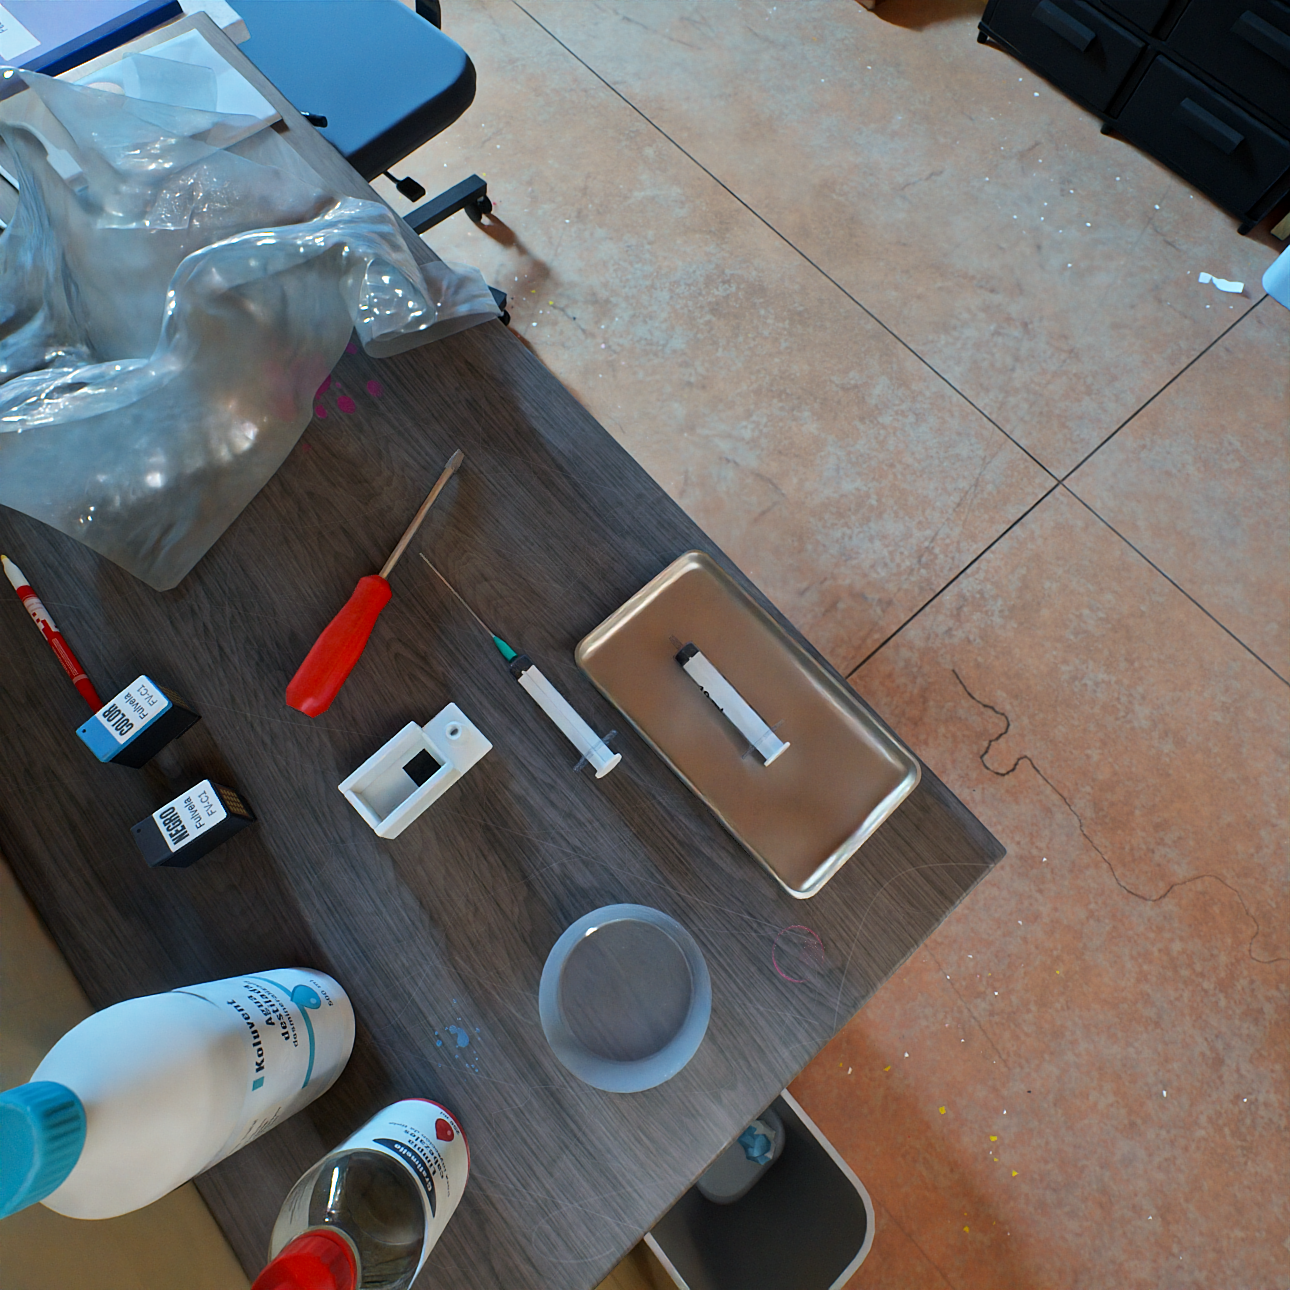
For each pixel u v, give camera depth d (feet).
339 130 3.658
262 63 3.759
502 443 1.711
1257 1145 3.774
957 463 4.992
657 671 1.541
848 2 6.431
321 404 1.729
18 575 1.548
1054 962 4.016
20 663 1.511
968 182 5.810
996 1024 3.910
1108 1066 3.864
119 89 2.004
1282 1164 3.752
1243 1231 3.655
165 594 1.569
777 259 5.497
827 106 6.024
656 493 1.683
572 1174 1.263
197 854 1.351
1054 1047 3.884
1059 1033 3.906
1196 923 4.105
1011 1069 3.844
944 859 1.450
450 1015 1.334
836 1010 1.358
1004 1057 3.861
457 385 1.757
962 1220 3.627
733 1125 1.294
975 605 4.668
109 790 1.438
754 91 6.050
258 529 1.623
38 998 1.248
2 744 1.459
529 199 5.603
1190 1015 3.955
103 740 1.332
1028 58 6.068
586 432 1.728
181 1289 1.104
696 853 1.439
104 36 2.351
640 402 5.058
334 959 1.357
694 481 4.878
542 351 5.165
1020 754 4.375
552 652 1.557
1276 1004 3.987
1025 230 5.672
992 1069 3.841
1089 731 4.434
